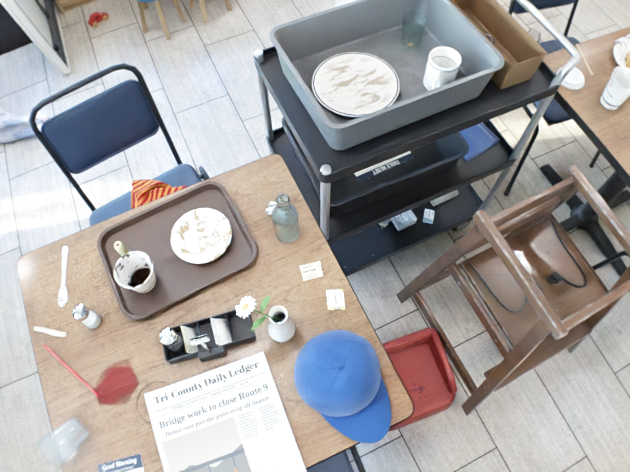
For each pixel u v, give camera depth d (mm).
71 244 1188
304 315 1107
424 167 1428
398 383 1037
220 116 2319
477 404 1592
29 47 2576
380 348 1072
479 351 1811
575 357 1794
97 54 2530
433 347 1668
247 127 2287
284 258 1170
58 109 2358
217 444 975
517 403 1722
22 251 2003
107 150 1473
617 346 1809
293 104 1241
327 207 1259
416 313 1881
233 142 2249
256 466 955
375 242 1850
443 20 1283
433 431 1684
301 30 1230
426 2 1315
